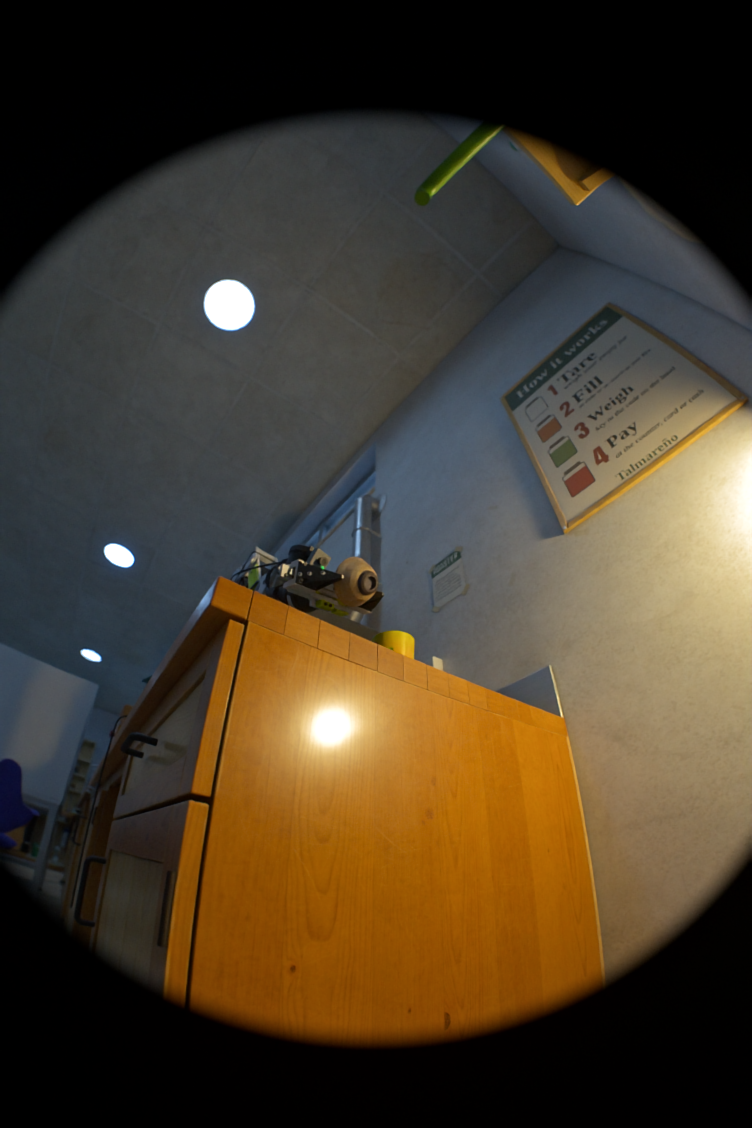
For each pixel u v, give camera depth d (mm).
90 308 1719
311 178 1357
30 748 2021
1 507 2766
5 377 1935
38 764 2007
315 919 291
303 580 617
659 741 581
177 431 2374
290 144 1230
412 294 1792
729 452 647
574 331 1200
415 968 309
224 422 2344
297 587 629
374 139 1224
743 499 599
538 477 1109
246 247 1588
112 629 4169
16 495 2682
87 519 2917
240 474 2649
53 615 4002
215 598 409
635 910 468
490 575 1113
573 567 893
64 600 3772
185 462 2558
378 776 419
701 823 462
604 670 728
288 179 1354
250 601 437
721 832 431
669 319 877
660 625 667
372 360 2071
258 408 2285
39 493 2683
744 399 631
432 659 1106
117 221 1398
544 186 1020
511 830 497
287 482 2706
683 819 487
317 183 1376
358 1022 248
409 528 1584
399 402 2263
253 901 271
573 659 797
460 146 211
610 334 1049
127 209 1362
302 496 2799
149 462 2542
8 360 1854
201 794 302
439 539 1388
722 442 666
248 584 894
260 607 441
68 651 4645
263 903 275
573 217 1075
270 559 991
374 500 1866
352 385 2186
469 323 1895
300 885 302
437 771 475
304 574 617
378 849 368
